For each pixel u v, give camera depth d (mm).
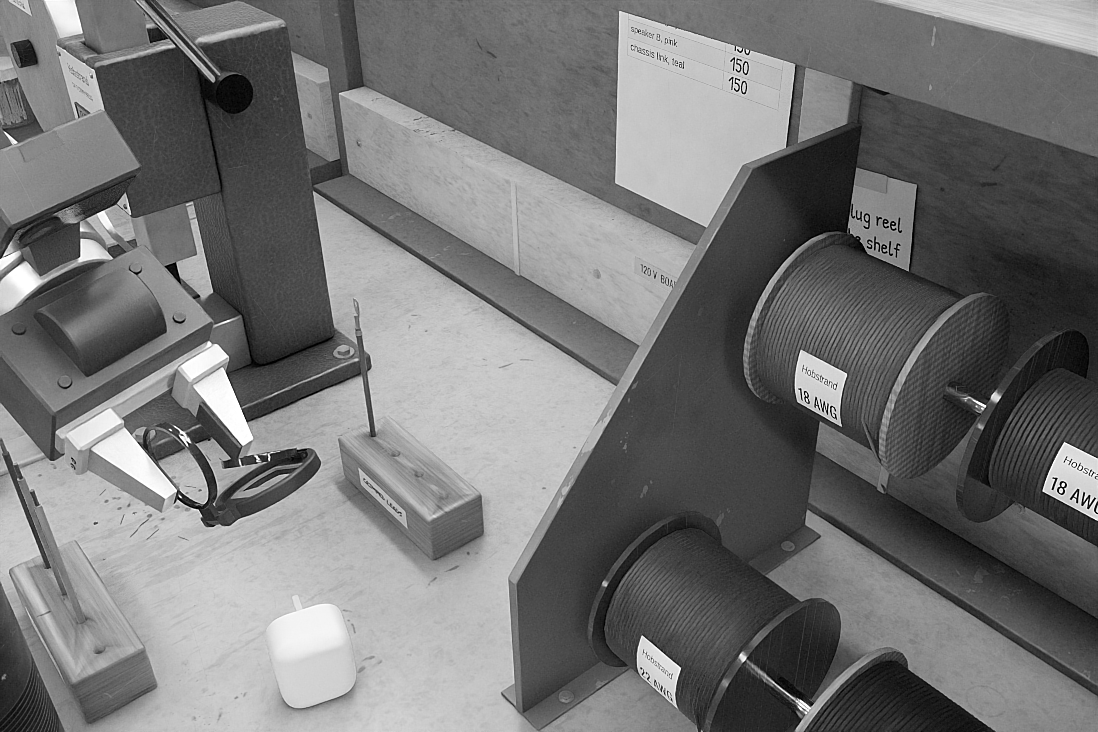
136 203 870
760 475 765
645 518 694
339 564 824
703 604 608
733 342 672
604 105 1022
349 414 985
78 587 752
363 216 1316
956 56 394
